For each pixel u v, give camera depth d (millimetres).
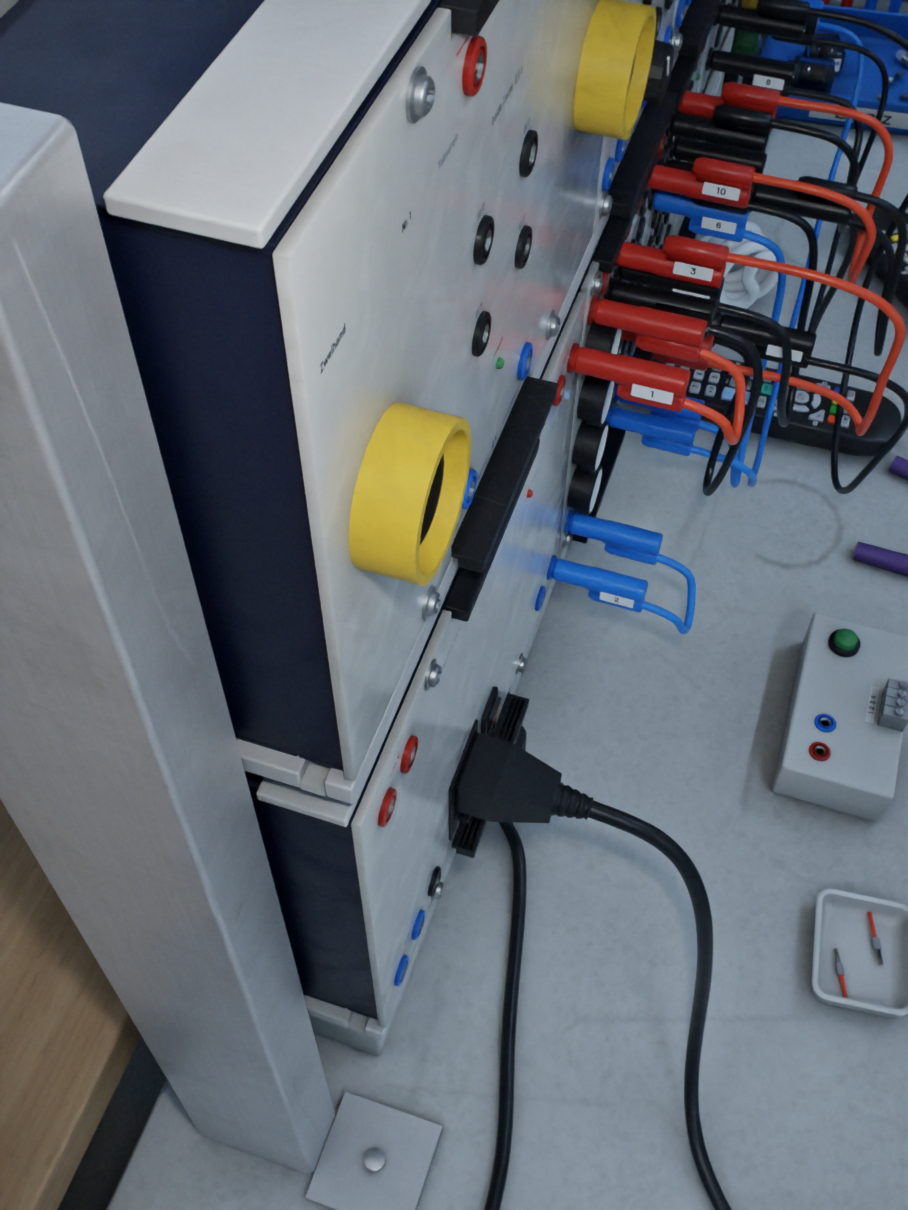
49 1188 539
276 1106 504
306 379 221
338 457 249
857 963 652
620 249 514
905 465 851
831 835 699
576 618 786
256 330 217
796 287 976
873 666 728
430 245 272
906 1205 587
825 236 1014
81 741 288
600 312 508
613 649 773
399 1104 612
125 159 214
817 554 818
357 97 217
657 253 528
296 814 367
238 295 212
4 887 614
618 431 679
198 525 269
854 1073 622
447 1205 585
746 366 607
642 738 735
